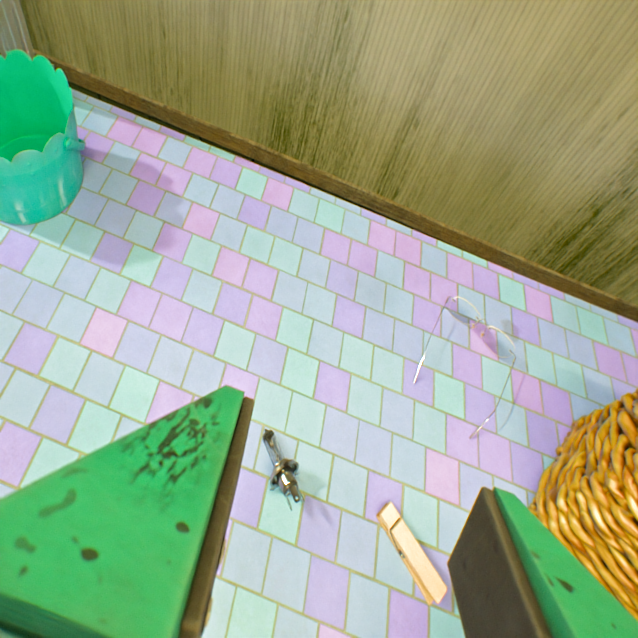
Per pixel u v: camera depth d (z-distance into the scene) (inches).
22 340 22.10
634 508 16.83
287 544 19.85
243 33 31.20
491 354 26.90
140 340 23.26
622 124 27.47
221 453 2.12
